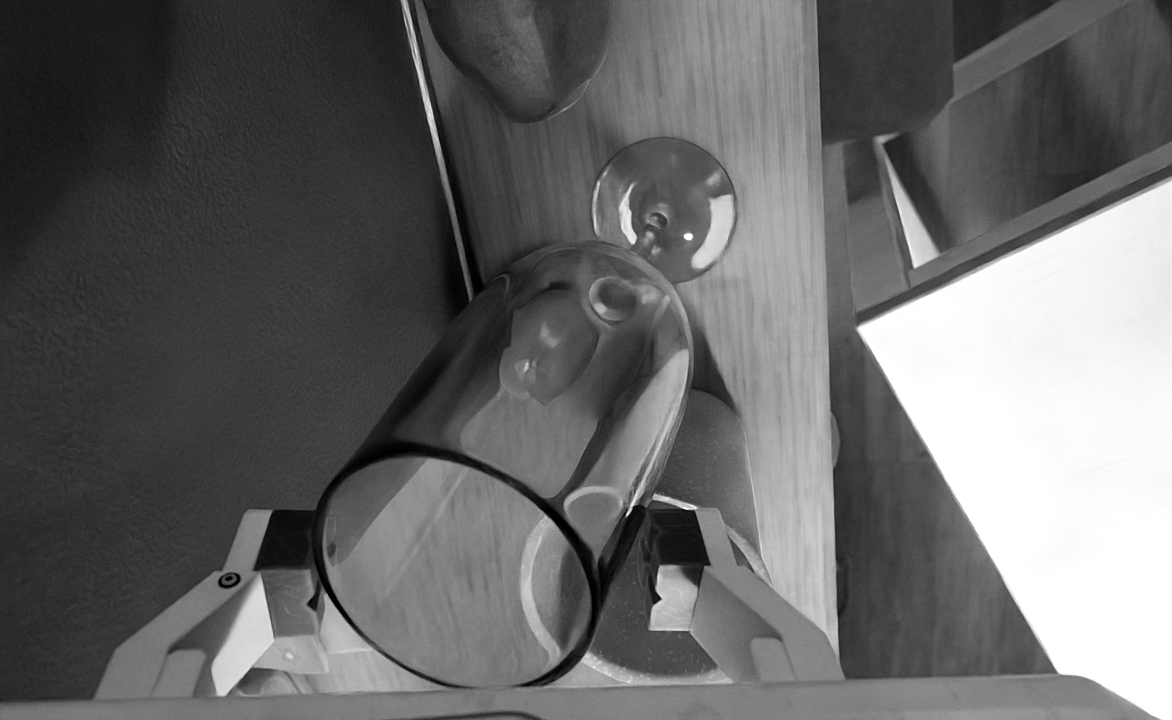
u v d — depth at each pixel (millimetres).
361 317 268
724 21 286
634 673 296
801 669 131
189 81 199
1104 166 933
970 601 1239
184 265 196
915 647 1303
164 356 189
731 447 314
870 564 1255
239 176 215
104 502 173
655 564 153
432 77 323
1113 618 447
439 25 261
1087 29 879
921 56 513
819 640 136
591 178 324
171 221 192
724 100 298
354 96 268
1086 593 444
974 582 1222
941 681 123
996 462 424
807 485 362
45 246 161
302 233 240
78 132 169
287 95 235
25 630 155
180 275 195
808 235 312
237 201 214
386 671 495
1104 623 449
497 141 327
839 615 1037
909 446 1151
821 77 533
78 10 170
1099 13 703
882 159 706
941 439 426
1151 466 404
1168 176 348
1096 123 916
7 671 152
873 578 1265
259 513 153
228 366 209
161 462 188
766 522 376
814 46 286
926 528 1202
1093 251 367
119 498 176
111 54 178
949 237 1011
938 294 393
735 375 347
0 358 152
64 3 167
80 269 169
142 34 186
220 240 208
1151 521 416
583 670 451
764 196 310
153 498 185
